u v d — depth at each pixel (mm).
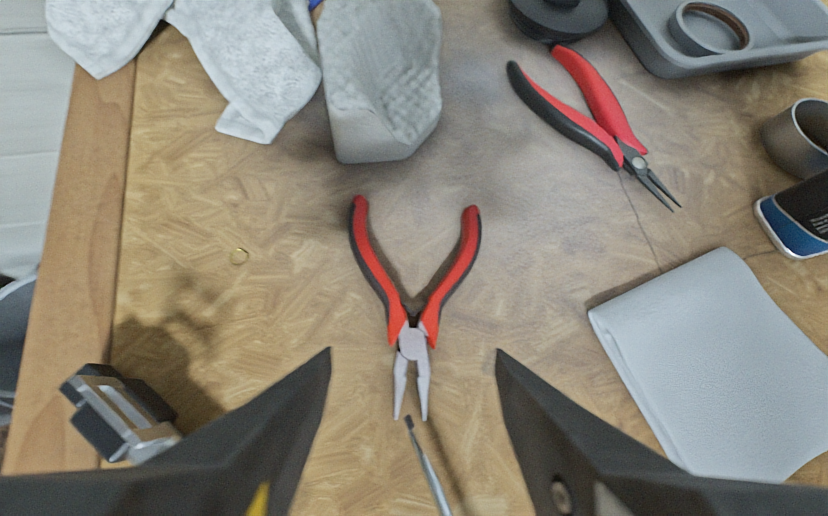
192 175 216
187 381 173
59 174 207
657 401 191
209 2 247
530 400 90
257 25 221
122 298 184
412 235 218
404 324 186
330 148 235
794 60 323
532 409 89
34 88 476
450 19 299
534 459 89
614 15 314
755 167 274
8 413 846
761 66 324
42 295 181
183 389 172
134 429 128
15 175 609
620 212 243
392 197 226
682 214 248
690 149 273
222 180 217
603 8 292
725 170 269
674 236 240
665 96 294
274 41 222
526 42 299
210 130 230
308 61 233
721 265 224
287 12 260
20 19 401
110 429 144
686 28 310
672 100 293
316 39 272
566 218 236
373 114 195
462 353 194
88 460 157
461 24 299
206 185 215
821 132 291
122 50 238
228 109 233
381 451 171
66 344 174
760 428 192
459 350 194
